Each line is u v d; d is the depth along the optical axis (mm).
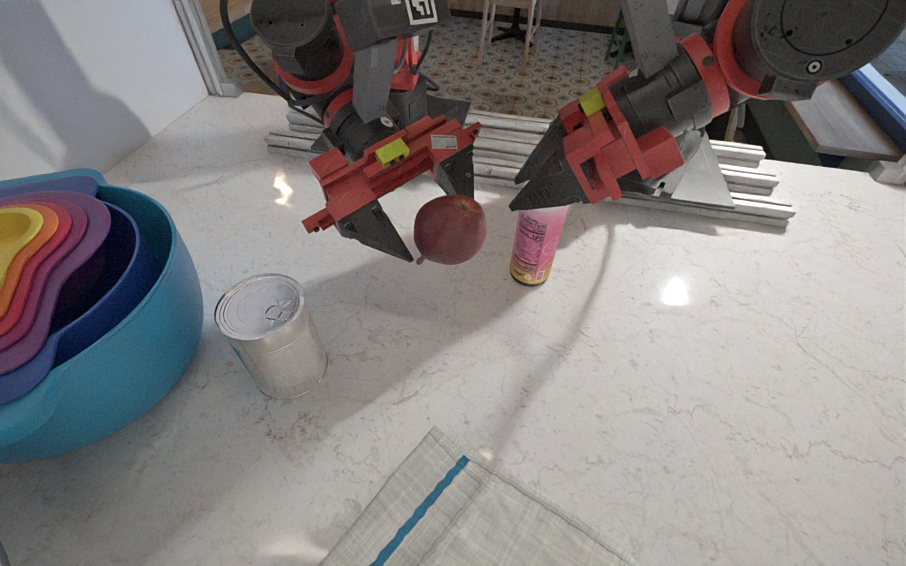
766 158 2244
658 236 627
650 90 288
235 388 441
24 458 339
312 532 357
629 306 535
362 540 347
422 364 468
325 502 372
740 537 365
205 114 821
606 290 551
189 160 715
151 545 346
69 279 364
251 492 376
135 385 357
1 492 369
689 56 276
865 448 422
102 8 636
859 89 1802
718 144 756
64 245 362
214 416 421
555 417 432
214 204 640
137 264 368
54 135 601
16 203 391
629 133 262
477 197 675
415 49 637
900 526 376
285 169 707
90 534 350
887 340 513
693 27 514
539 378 462
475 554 349
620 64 3223
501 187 695
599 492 386
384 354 475
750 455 413
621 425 429
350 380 452
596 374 468
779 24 198
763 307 541
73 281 368
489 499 377
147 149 733
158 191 656
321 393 441
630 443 417
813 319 531
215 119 809
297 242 591
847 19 190
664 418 436
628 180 643
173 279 371
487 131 804
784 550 360
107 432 372
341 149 417
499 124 789
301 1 327
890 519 379
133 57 697
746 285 566
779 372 478
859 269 595
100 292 461
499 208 658
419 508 369
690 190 646
